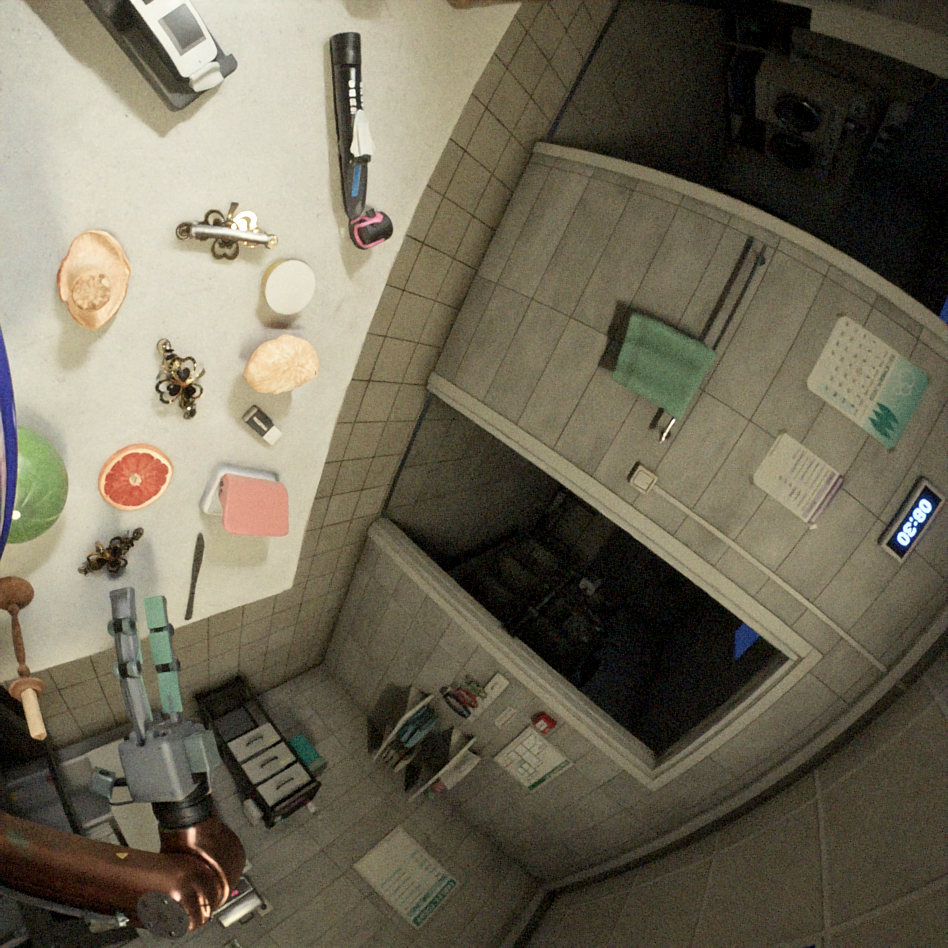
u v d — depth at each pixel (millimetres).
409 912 1603
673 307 1294
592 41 1198
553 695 1793
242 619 1919
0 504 106
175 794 238
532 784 1917
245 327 389
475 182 1399
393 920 1536
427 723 2132
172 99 180
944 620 762
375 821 2080
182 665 1716
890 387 876
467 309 1806
